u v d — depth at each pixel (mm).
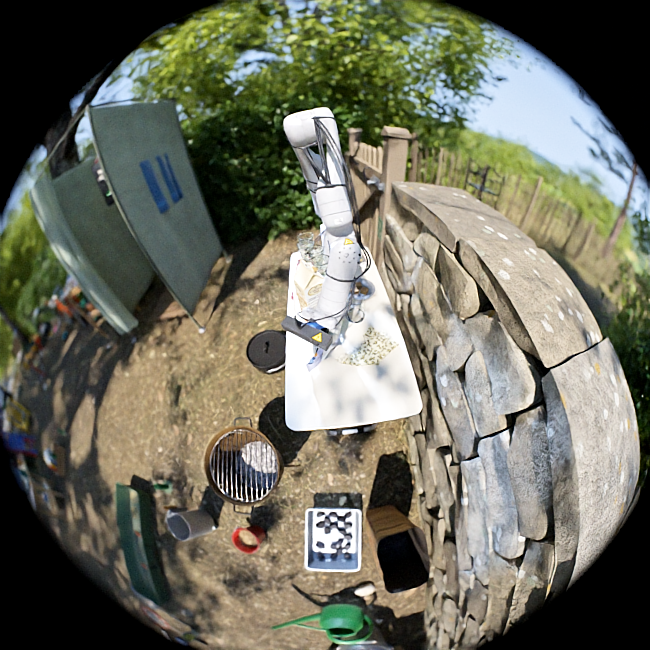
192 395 1153
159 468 837
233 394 1160
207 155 1260
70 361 1347
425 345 704
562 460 135
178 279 1189
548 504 128
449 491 493
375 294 812
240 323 1492
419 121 2029
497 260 358
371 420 533
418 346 791
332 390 593
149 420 1028
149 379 1223
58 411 875
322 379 615
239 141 1420
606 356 181
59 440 663
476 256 377
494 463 324
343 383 604
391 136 575
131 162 516
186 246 1250
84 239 746
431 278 607
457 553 318
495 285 339
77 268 647
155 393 1149
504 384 311
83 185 518
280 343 1163
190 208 1251
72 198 457
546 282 317
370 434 995
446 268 501
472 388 428
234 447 779
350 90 1177
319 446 968
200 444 965
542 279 323
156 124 544
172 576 347
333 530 695
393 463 893
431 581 381
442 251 489
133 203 653
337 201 374
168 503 706
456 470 484
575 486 86
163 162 771
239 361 1297
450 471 506
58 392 1034
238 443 792
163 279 1016
